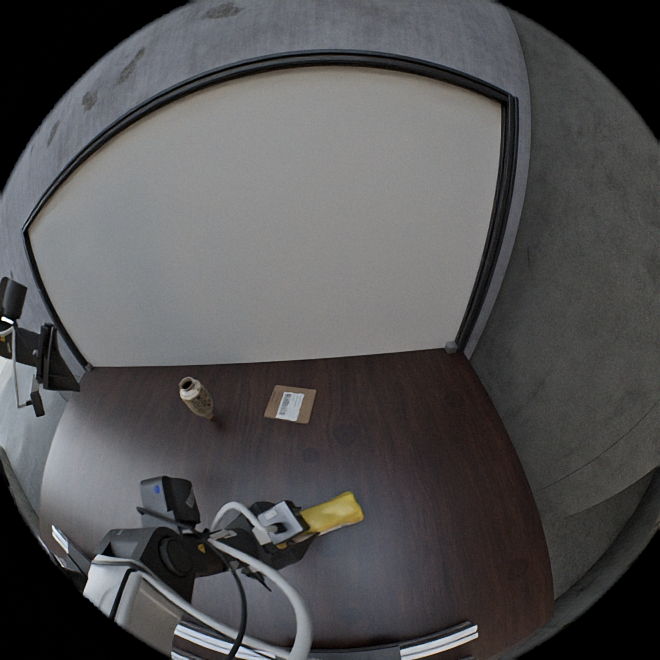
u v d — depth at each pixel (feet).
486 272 1.518
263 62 0.501
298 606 0.167
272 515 0.610
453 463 1.282
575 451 0.980
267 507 0.762
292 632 0.396
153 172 0.854
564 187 0.916
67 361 2.296
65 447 0.891
